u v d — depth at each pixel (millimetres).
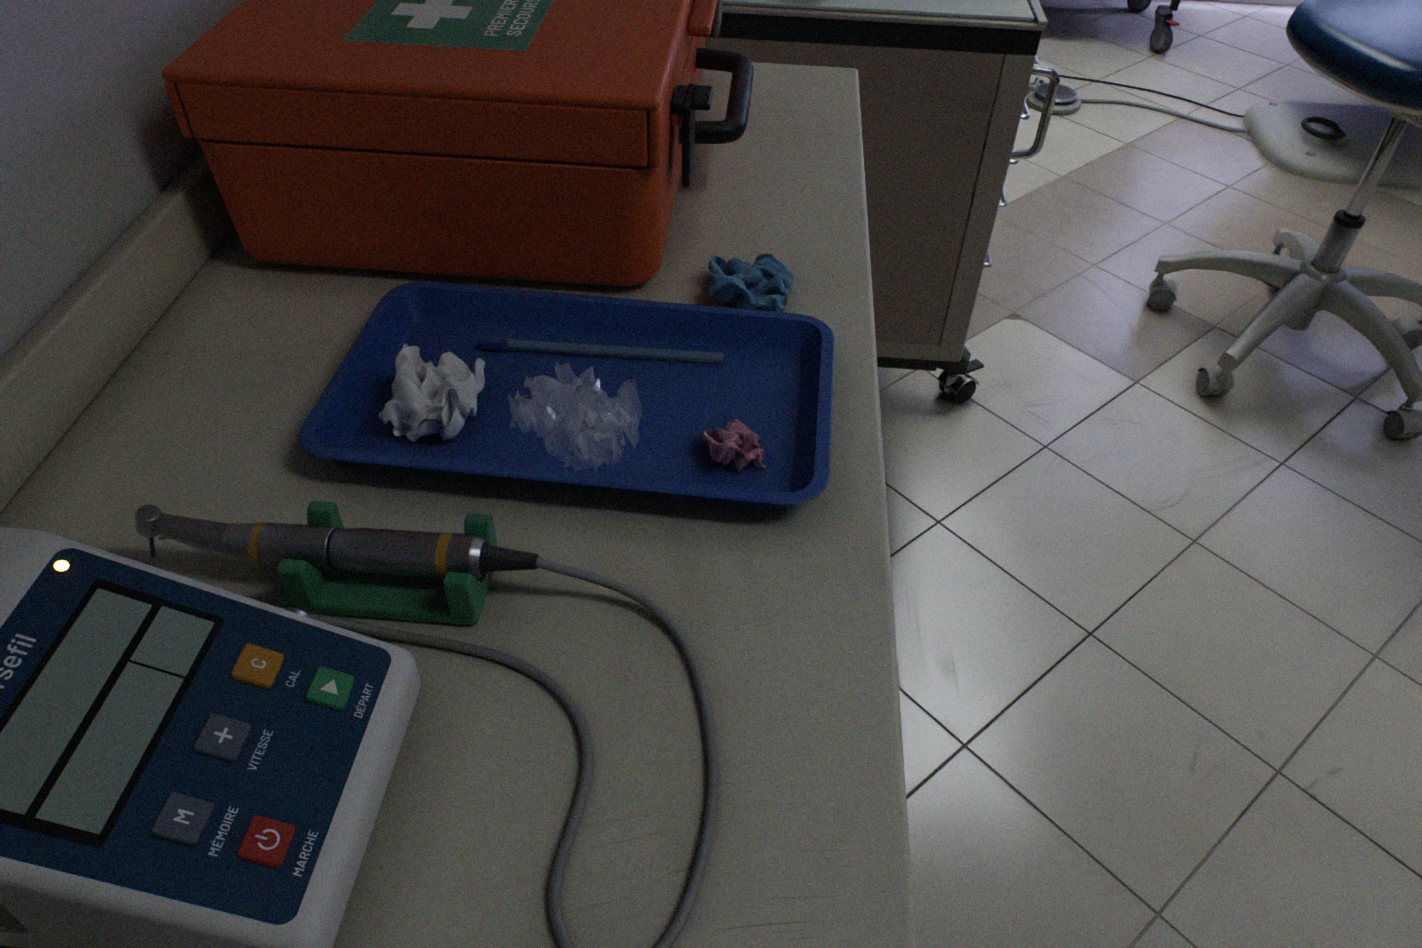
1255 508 1739
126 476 514
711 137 686
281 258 642
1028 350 2052
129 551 478
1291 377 2011
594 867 373
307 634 389
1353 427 1904
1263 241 2391
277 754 355
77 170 551
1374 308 1886
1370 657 1516
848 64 1295
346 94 559
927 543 1660
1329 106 2852
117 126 582
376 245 629
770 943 355
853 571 481
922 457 1811
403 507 503
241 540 447
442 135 571
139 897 310
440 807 389
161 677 354
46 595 355
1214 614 1568
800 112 846
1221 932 1213
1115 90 3003
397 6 636
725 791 397
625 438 542
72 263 553
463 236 619
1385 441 1877
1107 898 1240
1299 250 2032
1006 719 1421
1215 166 2664
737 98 715
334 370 581
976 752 1381
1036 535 1679
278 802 345
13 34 498
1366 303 1892
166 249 611
